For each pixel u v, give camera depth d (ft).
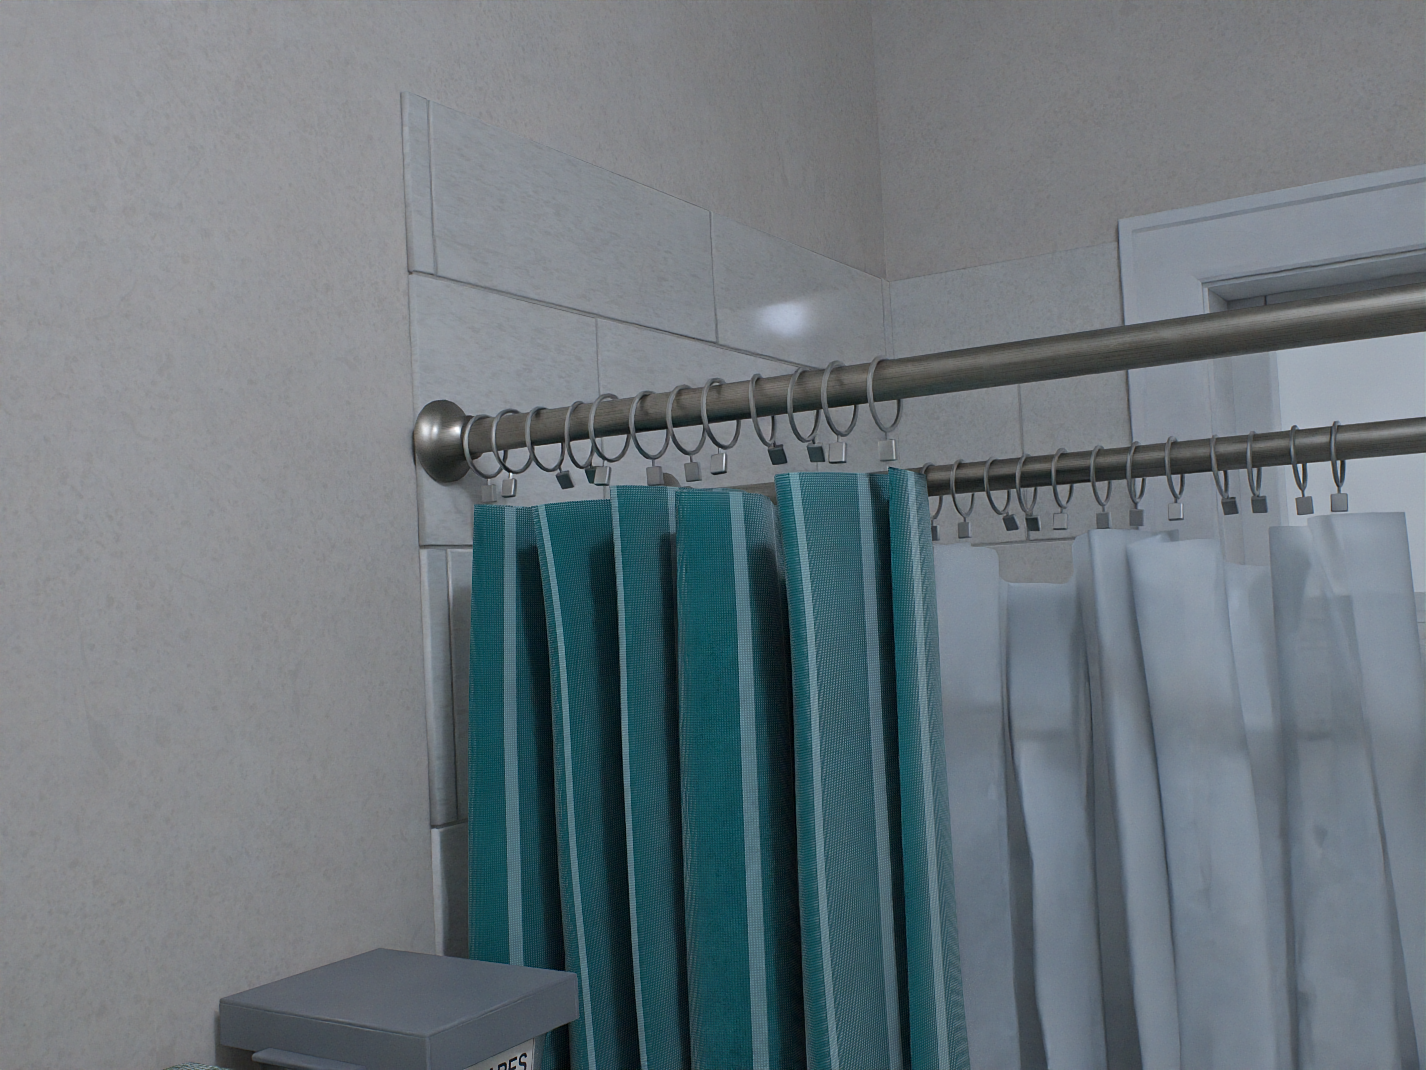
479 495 3.534
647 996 2.848
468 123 3.597
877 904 2.806
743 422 4.686
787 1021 2.831
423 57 3.508
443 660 3.382
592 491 3.941
